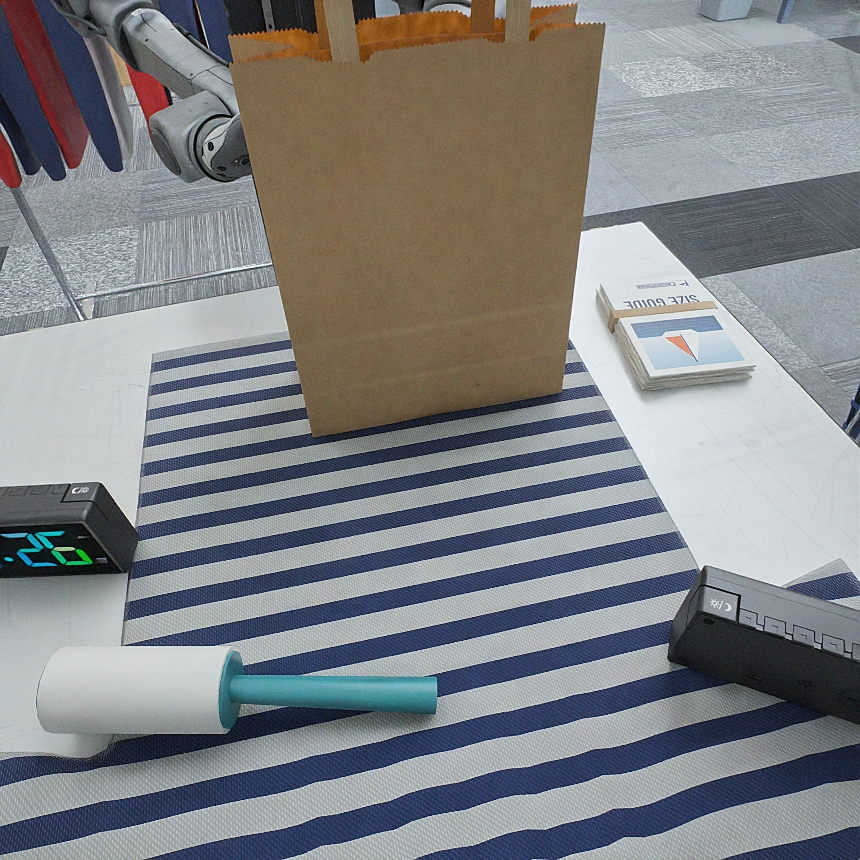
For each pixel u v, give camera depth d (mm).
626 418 545
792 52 3682
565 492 492
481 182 420
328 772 364
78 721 350
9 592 450
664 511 479
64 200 2714
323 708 388
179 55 742
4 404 579
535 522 475
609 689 391
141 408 570
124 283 2279
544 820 344
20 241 2499
